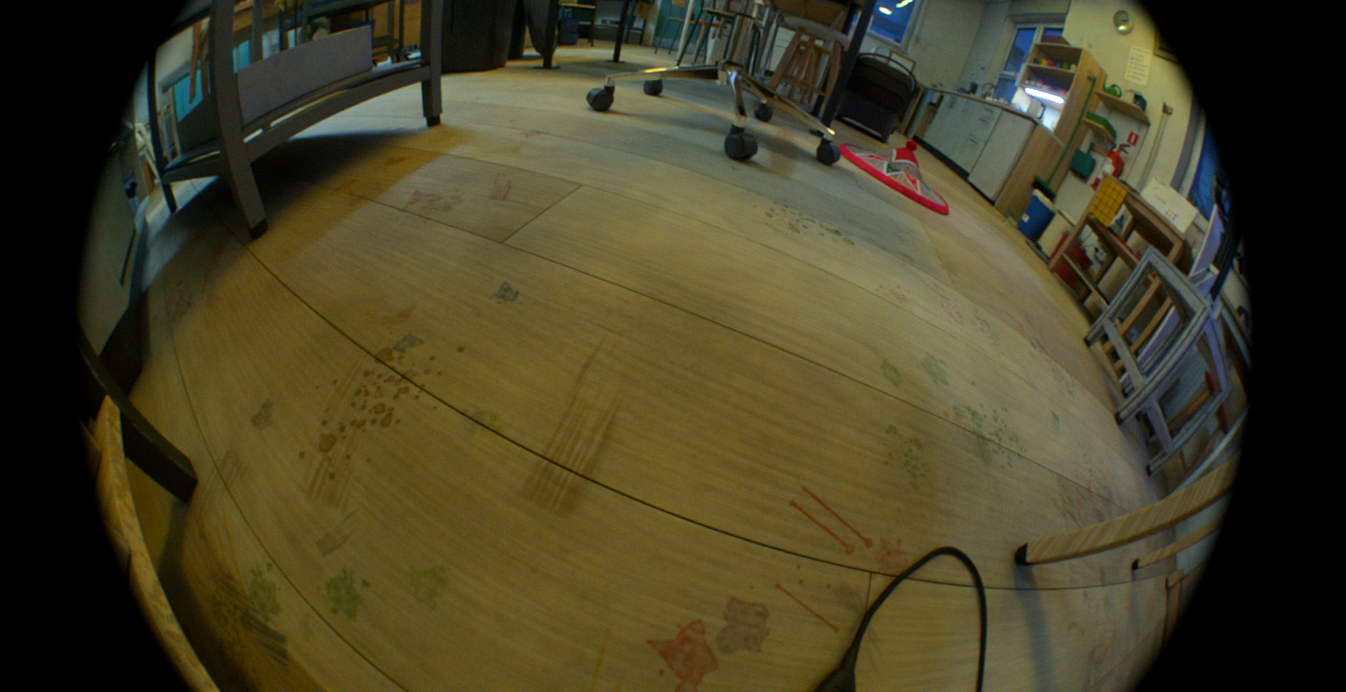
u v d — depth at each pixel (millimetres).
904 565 180
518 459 192
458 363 225
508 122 589
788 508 202
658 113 791
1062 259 1117
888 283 427
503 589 142
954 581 170
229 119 132
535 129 570
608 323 277
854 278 410
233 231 257
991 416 297
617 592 154
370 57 379
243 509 104
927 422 272
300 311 215
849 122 2022
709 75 719
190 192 314
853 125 1945
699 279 337
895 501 214
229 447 121
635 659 131
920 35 2981
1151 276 451
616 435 216
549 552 161
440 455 181
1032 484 239
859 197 668
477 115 614
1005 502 221
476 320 253
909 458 242
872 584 170
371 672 85
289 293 223
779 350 294
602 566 162
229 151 156
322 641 83
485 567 147
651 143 597
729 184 523
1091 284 878
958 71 3069
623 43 4304
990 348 394
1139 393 330
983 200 1911
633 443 215
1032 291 717
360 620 103
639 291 309
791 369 282
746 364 276
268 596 80
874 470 230
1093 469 272
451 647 113
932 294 446
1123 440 360
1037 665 95
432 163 427
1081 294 1160
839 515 202
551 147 512
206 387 133
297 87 263
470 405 207
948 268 547
